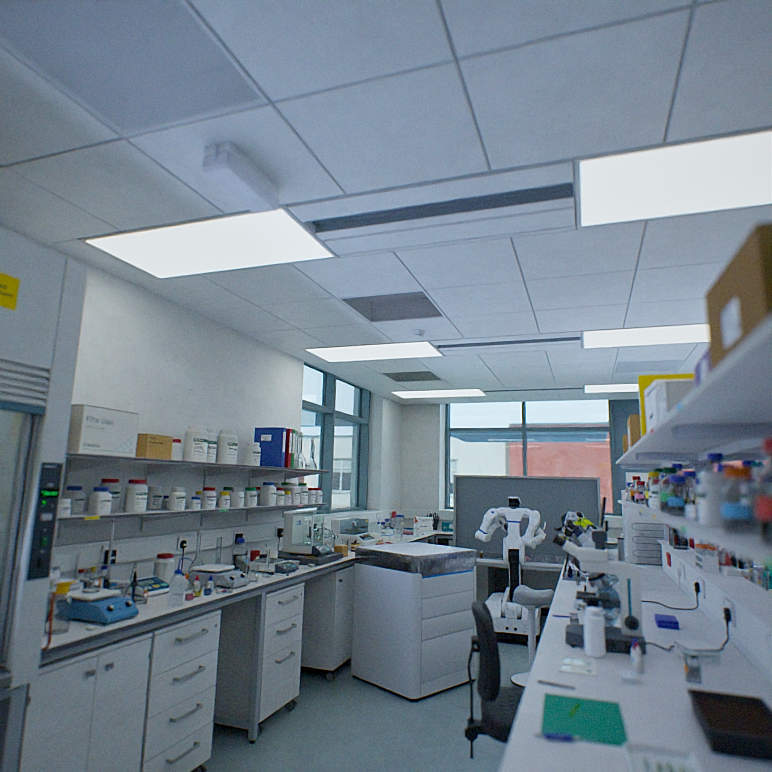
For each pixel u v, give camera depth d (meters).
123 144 2.009
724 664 2.012
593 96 1.703
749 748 1.301
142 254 3.005
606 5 1.379
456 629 4.278
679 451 3.002
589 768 1.241
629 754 1.305
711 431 1.740
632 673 1.831
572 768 1.240
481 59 1.567
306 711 3.721
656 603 3.073
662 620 2.530
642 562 4.716
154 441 3.153
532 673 1.869
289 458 4.467
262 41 1.522
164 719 2.589
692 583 3.161
